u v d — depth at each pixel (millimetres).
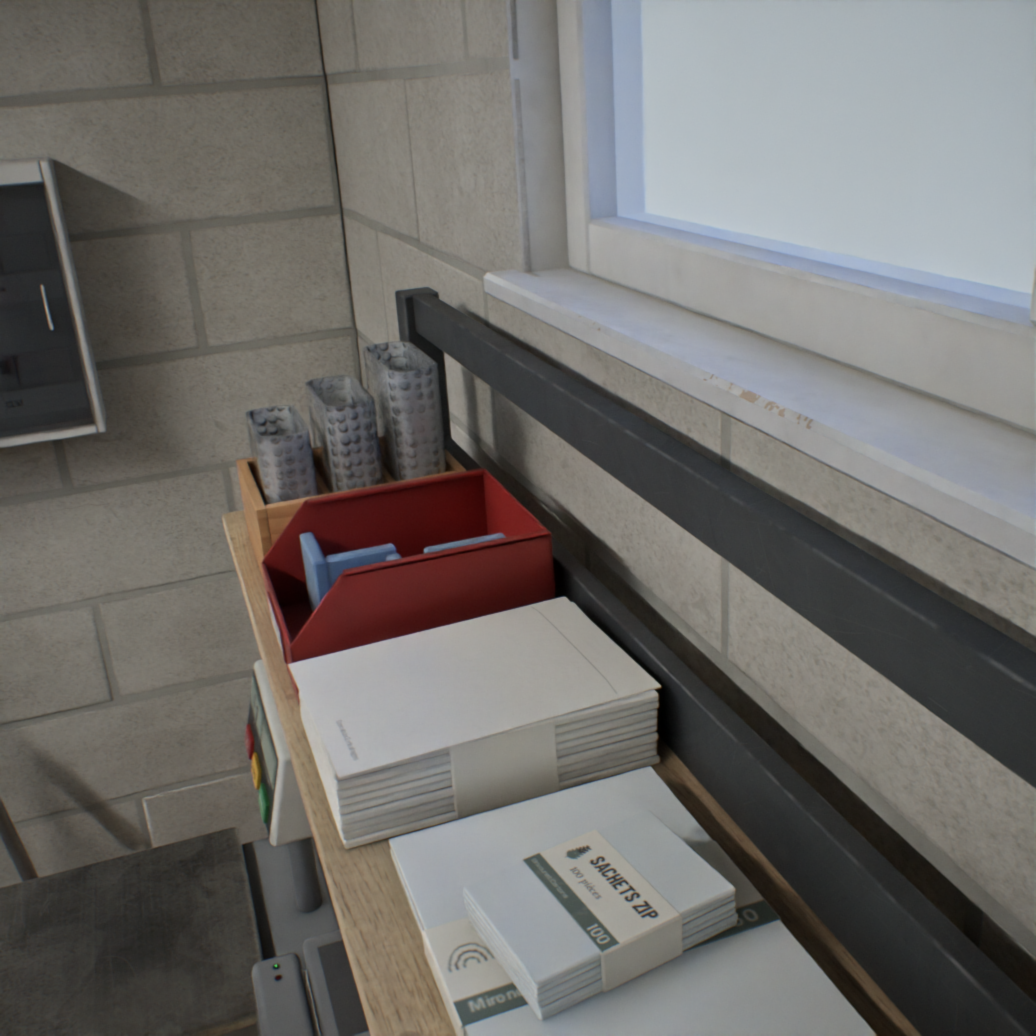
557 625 796
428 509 996
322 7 1648
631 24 883
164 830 2061
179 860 1296
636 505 866
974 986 472
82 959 1157
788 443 578
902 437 524
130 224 1701
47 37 1583
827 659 637
